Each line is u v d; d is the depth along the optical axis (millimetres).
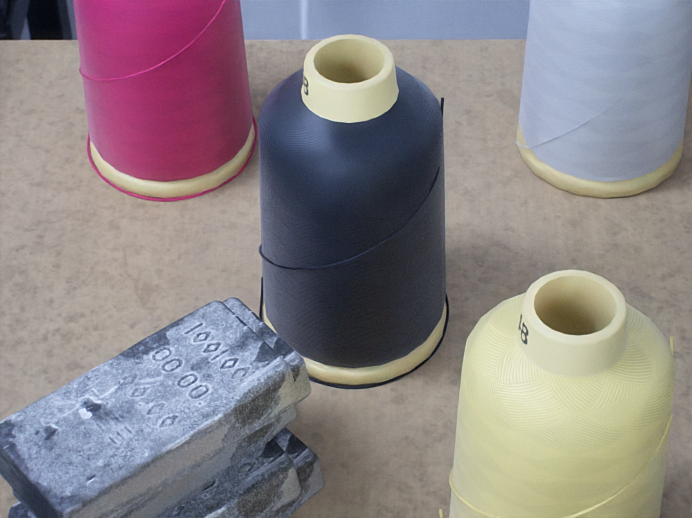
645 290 624
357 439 580
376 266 559
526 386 466
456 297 624
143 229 650
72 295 628
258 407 507
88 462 488
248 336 519
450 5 1683
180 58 619
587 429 462
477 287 627
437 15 1692
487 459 481
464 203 657
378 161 535
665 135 646
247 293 627
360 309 571
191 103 634
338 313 573
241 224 651
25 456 490
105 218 655
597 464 468
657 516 510
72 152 681
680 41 619
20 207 660
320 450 577
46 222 654
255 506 535
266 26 1705
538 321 462
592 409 462
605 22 604
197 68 625
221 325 523
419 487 566
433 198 559
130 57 618
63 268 637
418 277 573
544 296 475
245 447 537
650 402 468
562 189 660
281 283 578
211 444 502
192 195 661
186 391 505
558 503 478
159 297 626
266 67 714
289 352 534
